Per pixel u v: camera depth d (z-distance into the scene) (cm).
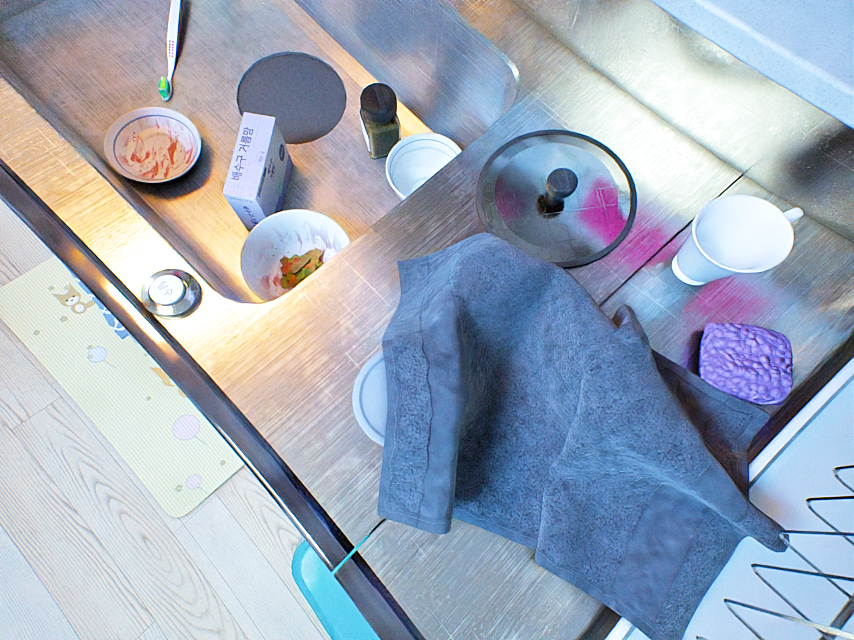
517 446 41.4
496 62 56.0
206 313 45.2
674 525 38.2
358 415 33.7
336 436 41.9
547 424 41.7
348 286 46.3
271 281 65.2
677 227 48.5
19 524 118.6
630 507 39.4
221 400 42.3
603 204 48.6
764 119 45.8
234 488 120.7
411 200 49.2
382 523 39.9
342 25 74.9
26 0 77.3
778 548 35.0
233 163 61.8
